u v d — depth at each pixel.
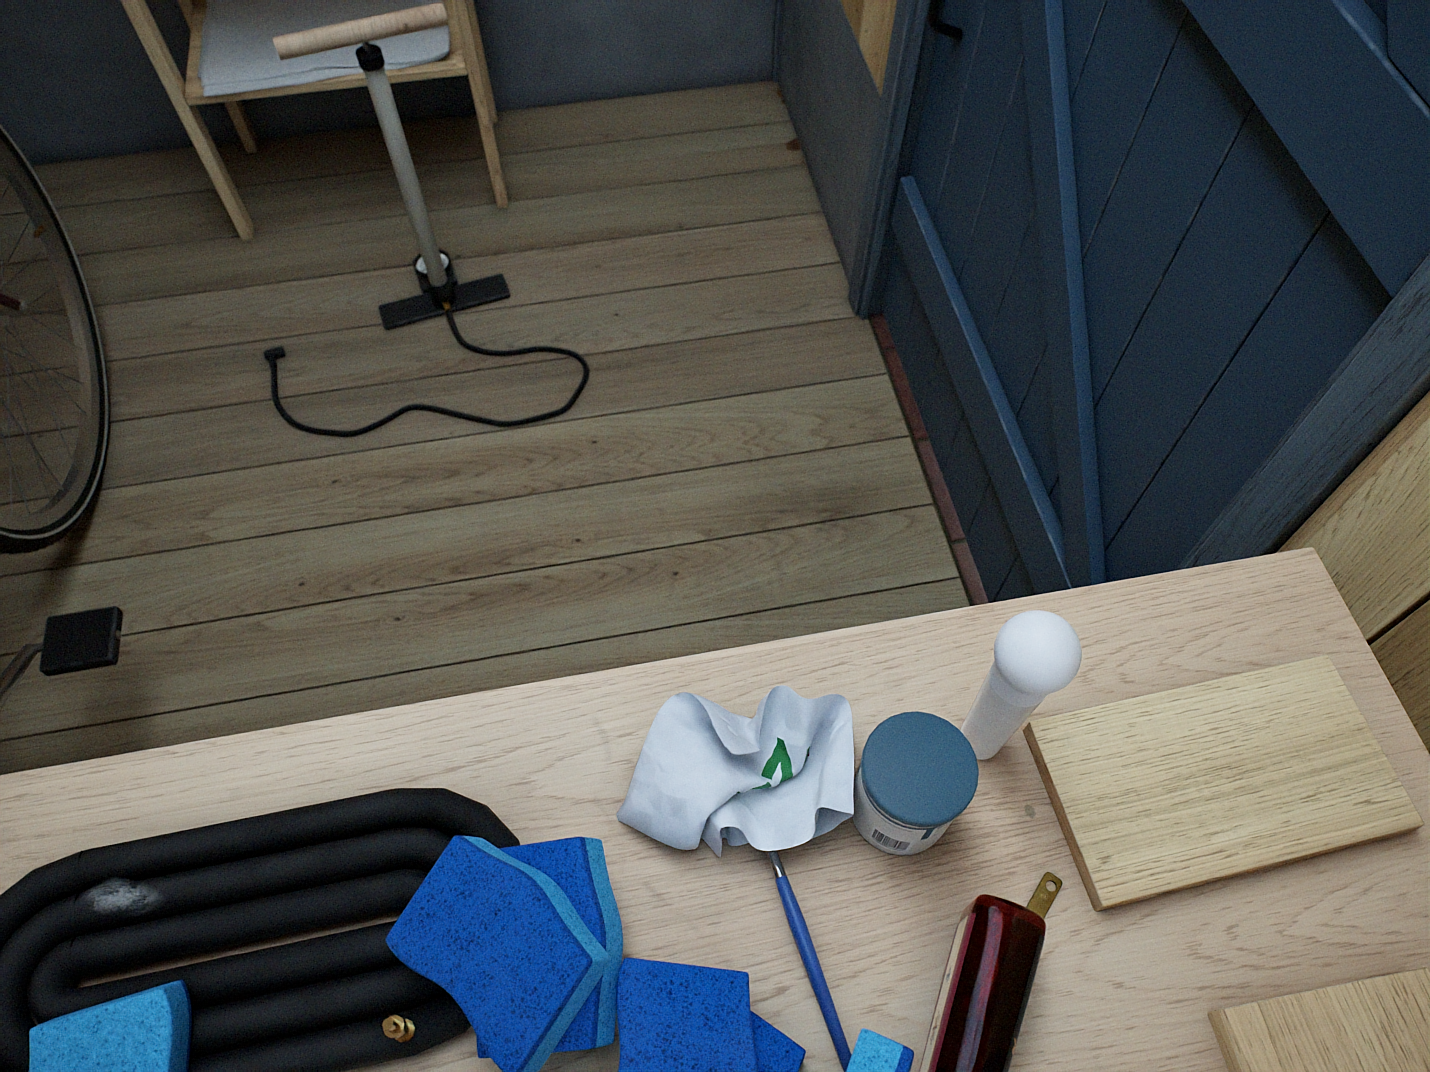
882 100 1.594
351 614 1.621
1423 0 0.644
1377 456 0.719
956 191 1.487
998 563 1.558
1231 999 0.561
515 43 2.114
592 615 1.625
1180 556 1.058
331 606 1.628
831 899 0.585
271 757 0.623
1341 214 0.737
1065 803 0.598
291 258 2.008
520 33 2.098
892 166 1.643
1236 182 0.878
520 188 2.115
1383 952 0.574
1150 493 1.096
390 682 1.564
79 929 0.558
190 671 1.569
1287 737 0.620
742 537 1.701
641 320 1.938
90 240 2.027
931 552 1.691
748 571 1.669
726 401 1.843
